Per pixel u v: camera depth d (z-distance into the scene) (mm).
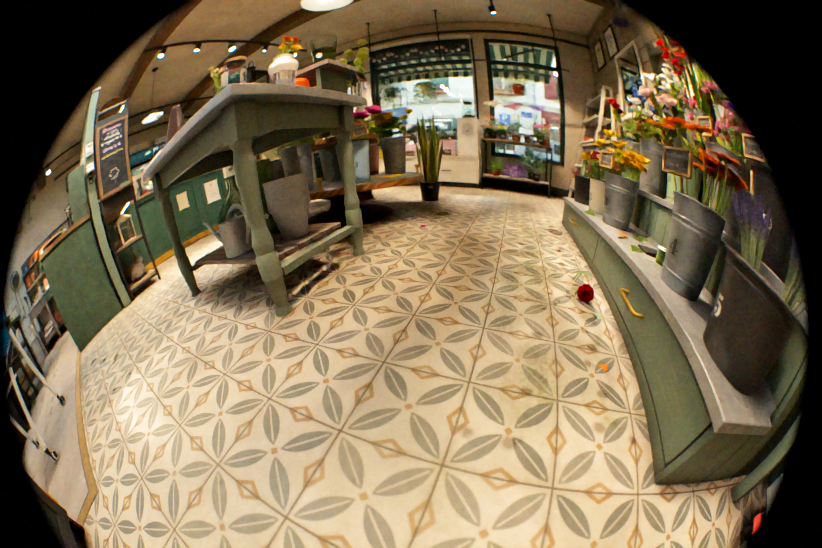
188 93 1767
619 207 779
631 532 224
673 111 249
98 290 898
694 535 131
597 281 877
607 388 481
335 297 862
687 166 210
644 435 364
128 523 208
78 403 436
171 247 2103
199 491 338
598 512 280
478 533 304
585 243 1054
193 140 464
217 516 306
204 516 299
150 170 526
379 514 342
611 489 305
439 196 2395
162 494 306
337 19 1314
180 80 1201
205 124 406
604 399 460
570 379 519
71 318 657
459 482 377
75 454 254
